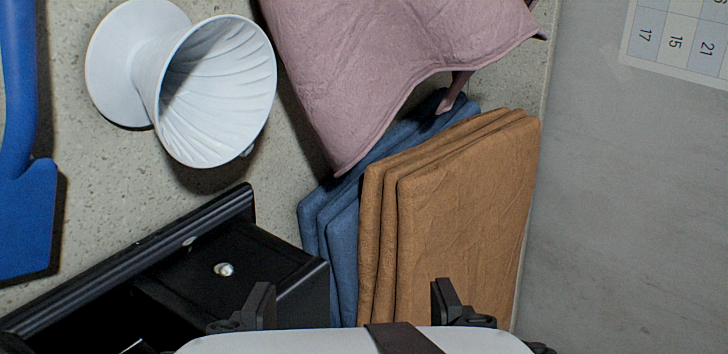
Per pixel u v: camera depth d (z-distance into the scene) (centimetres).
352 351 18.1
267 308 25.5
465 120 79.1
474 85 90.5
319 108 54.9
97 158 50.3
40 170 43.2
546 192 93.3
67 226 50.2
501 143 75.0
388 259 69.0
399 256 68.0
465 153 70.9
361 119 56.3
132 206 54.2
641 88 79.3
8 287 48.2
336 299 74.8
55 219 49.3
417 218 66.2
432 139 73.4
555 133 88.6
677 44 74.8
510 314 92.5
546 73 83.7
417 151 71.5
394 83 58.3
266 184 65.8
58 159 47.9
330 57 53.1
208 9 53.6
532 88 85.5
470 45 56.1
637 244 88.5
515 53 84.8
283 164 66.8
